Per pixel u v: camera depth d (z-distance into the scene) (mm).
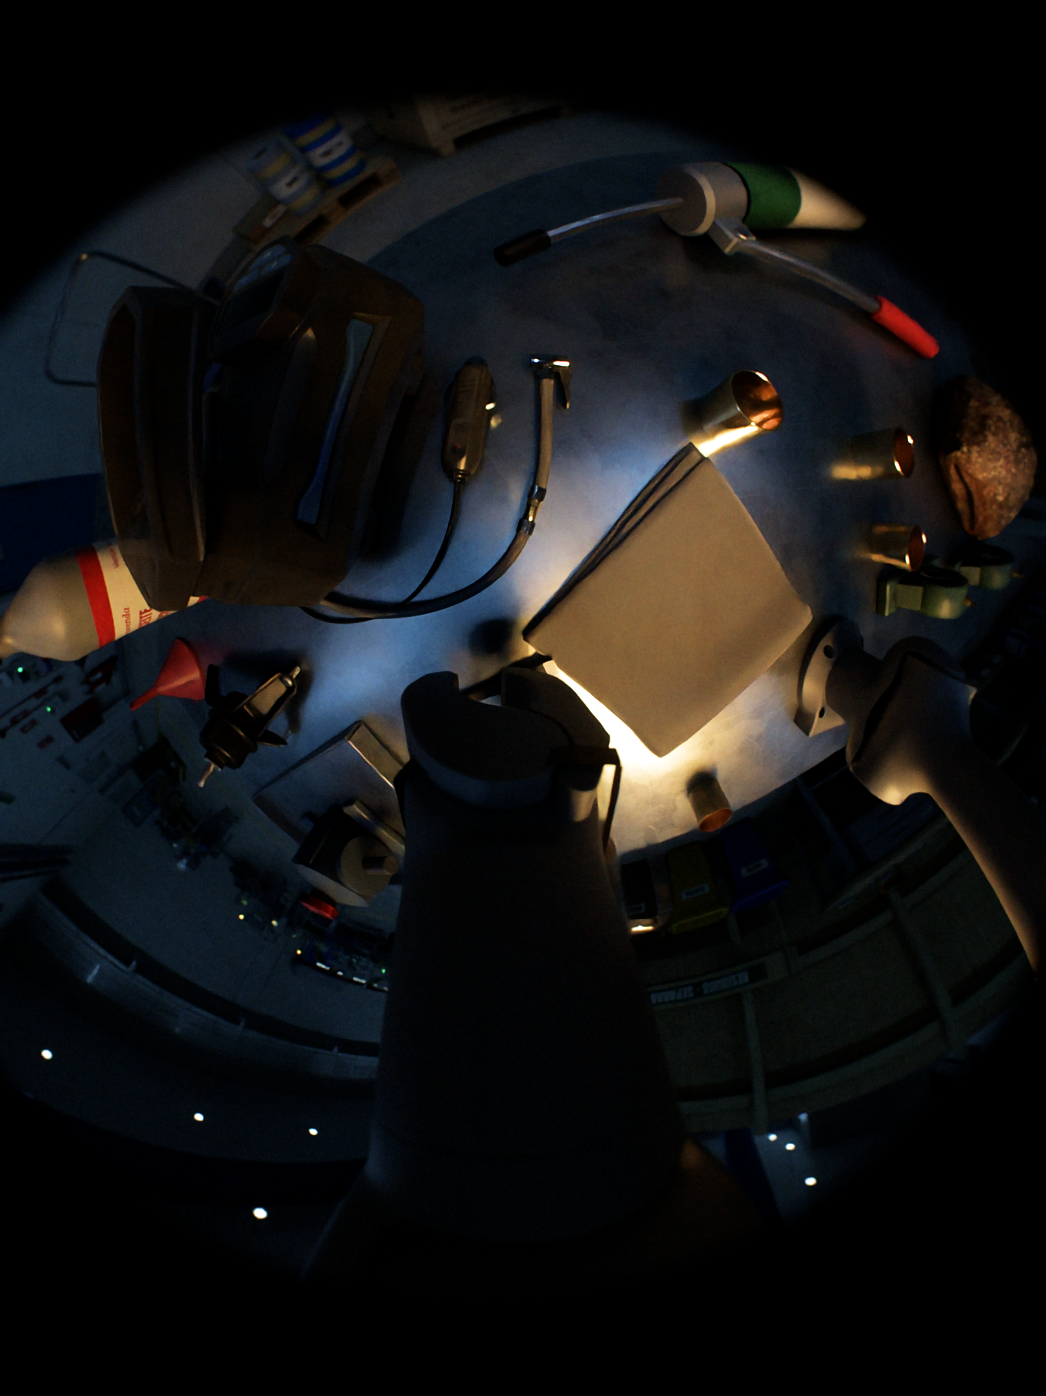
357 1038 6144
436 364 96
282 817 454
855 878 384
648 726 197
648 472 118
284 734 293
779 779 208
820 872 833
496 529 161
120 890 2971
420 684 139
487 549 169
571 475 132
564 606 172
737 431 67
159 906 3976
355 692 249
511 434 123
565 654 190
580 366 85
